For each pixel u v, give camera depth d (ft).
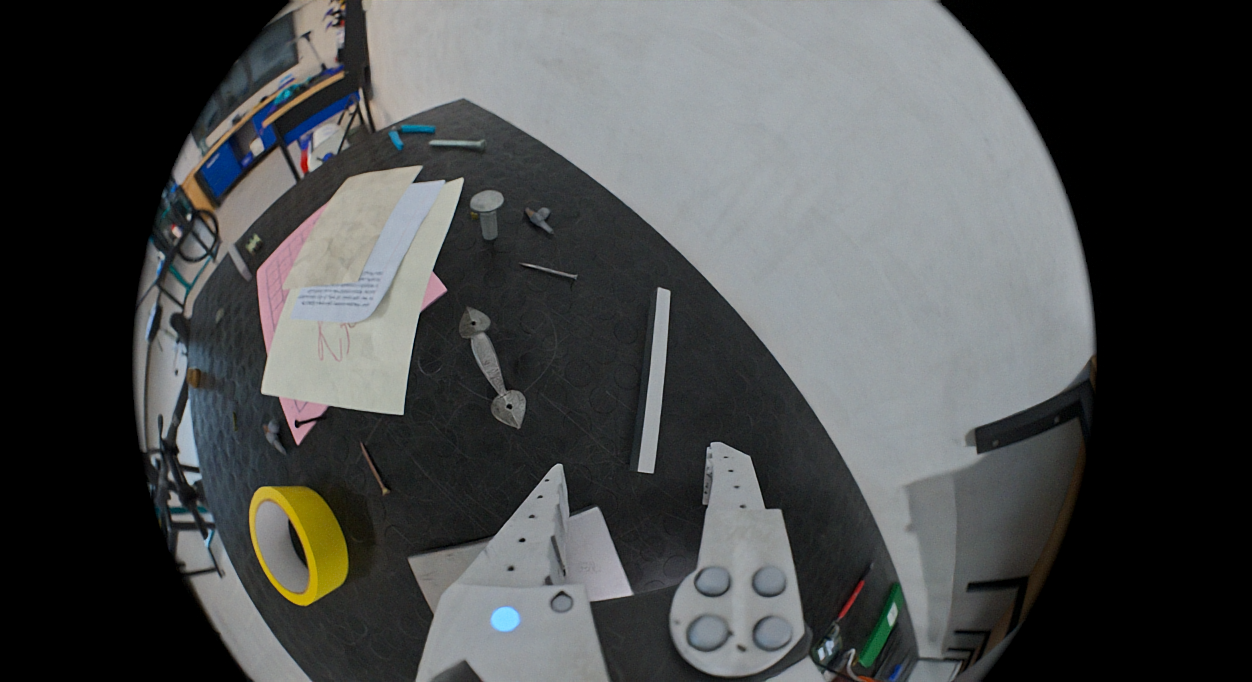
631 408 0.774
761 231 0.797
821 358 0.905
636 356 0.831
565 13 0.491
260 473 0.313
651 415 0.709
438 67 1.068
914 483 0.715
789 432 0.918
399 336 0.633
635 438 0.730
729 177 0.743
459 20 0.619
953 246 0.294
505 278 0.793
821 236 0.645
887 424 0.765
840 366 0.849
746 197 0.752
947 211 0.262
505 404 0.668
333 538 0.360
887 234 0.465
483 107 1.205
